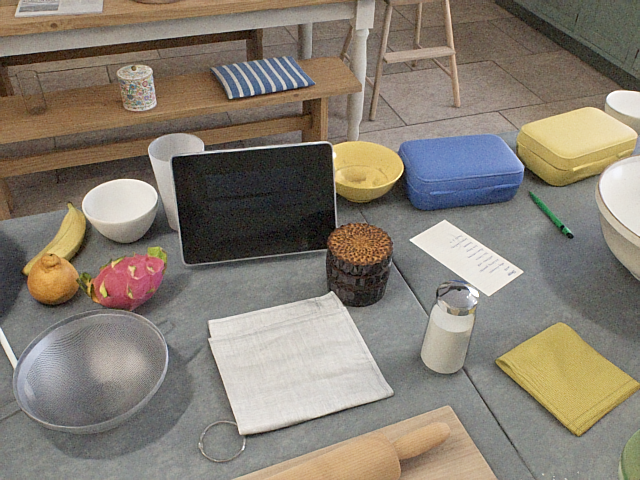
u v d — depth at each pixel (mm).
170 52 3744
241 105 2396
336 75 2574
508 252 1049
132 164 2842
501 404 820
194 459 749
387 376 849
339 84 2514
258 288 969
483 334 911
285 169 966
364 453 677
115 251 1023
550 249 1058
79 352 830
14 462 740
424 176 1084
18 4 2242
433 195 1093
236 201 964
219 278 983
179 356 865
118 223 972
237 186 958
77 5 2251
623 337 914
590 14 3613
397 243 1059
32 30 2161
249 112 3230
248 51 3564
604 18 3530
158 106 2338
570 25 3781
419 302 960
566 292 981
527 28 4186
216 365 855
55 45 2292
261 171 959
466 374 860
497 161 1122
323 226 1002
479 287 983
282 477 657
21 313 916
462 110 3311
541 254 1048
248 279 983
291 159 964
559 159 1156
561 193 1182
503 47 3941
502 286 986
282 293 962
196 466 742
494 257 1038
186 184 942
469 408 814
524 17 4256
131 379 823
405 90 3464
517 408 816
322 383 832
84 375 824
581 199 1169
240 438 772
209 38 3355
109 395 811
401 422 773
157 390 822
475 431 789
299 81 2455
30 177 2745
